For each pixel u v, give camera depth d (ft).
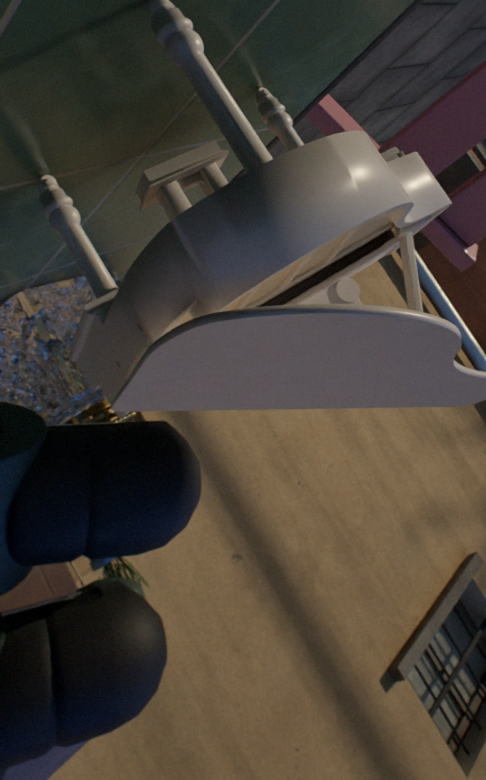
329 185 0.562
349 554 9.667
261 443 9.727
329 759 8.060
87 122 0.827
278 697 8.071
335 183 0.565
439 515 11.069
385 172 0.620
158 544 0.229
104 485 0.219
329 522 9.738
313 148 0.571
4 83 0.667
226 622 8.152
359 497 10.284
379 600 9.579
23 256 1.077
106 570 6.580
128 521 0.220
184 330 0.529
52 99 0.740
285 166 0.554
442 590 10.332
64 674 0.211
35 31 0.627
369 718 8.613
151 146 0.995
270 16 0.861
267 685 8.065
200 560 8.344
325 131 2.654
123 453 0.225
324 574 9.267
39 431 0.223
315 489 9.881
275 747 7.768
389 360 0.658
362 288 12.810
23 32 0.618
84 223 1.105
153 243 0.553
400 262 13.952
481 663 10.716
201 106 0.975
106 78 0.766
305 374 0.685
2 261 1.046
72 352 0.856
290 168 0.555
